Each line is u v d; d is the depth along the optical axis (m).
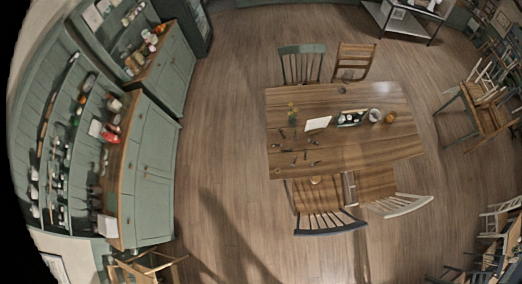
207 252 1.369
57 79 0.413
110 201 0.761
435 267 1.083
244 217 1.573
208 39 2.480
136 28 1.387
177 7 1.649
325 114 1.240
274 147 1.138
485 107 1.175
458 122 1.985
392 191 1.238
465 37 3.319
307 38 2.713
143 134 1.252
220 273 1.262
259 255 1.389
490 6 2.670
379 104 1.273
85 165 0.714
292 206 1.627
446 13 1.930
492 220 1.114
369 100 1.290
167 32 1.598
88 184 0.698
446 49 2.826
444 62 2.600
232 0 3.520
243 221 1.553
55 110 0.417
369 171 1.329
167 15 1.704
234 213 1.589
